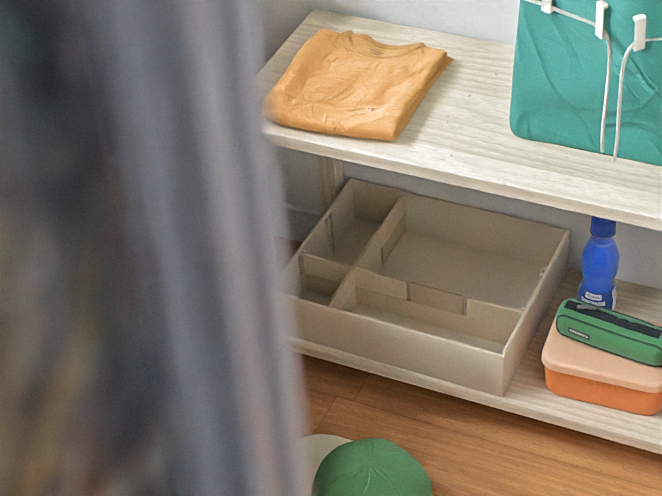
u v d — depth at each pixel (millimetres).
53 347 227
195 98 212
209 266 236
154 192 231
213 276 237
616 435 1779
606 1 1444
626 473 1825
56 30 206
